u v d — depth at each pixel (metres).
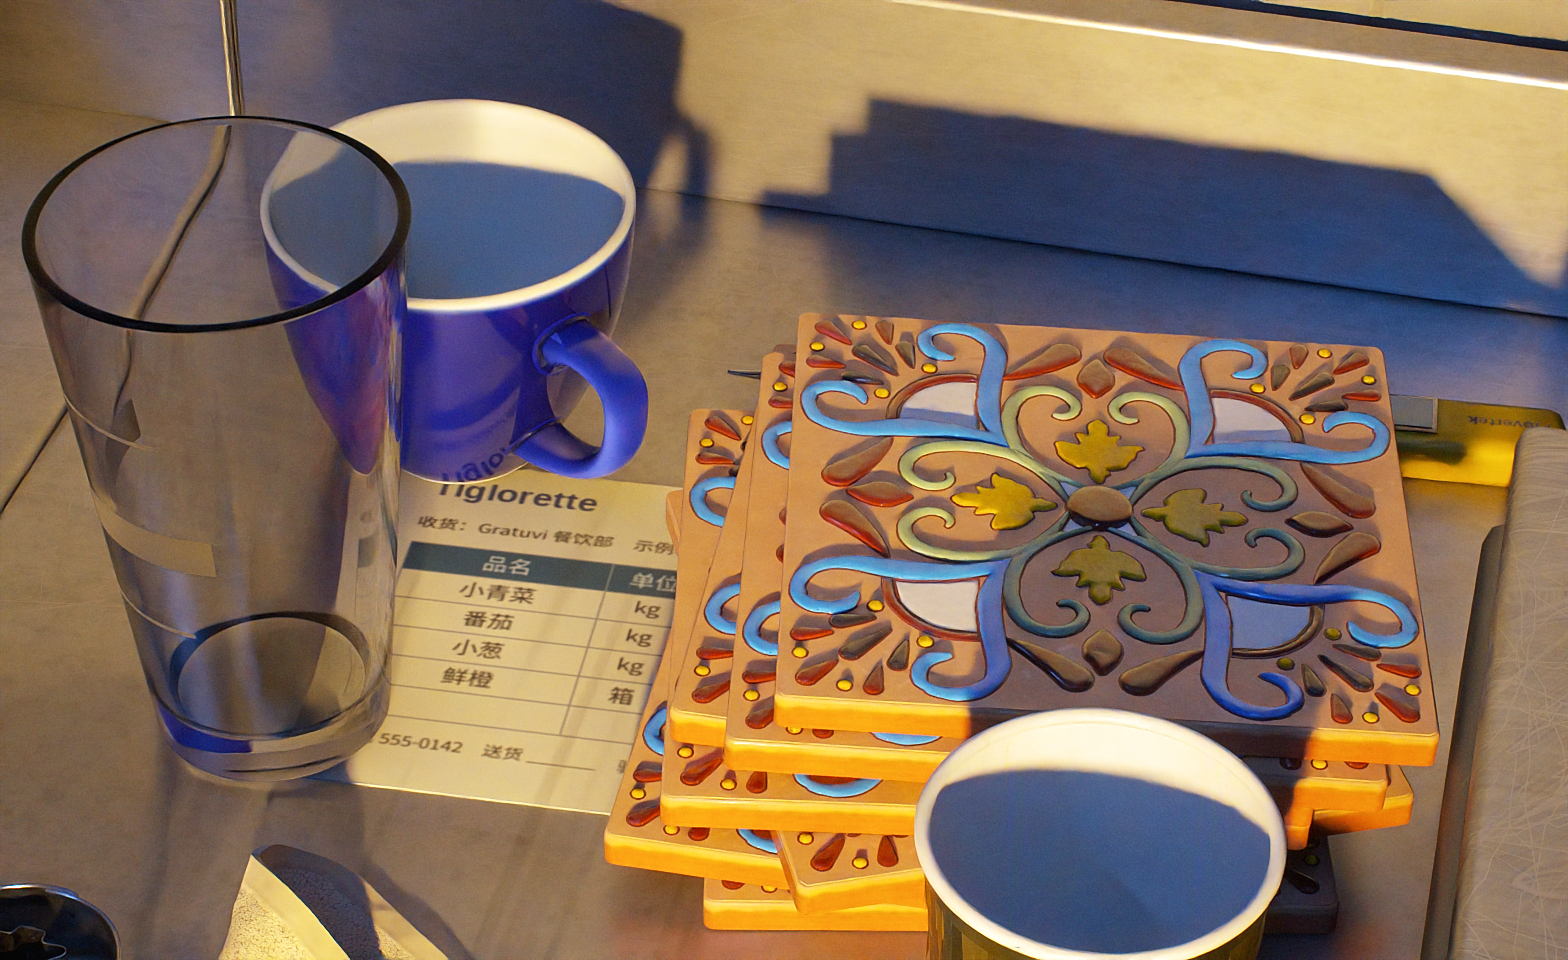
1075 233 1.101
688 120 1.109
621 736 0.934
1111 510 0.891
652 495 1.011
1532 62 1.040
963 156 1.094
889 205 1.111
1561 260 1.068
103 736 0.934
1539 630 0.816
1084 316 1.080
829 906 0.855
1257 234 1.087
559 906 0.888
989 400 0.925
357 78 1.129
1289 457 0.913
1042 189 1.095
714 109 1.105
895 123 1.093
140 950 0.875
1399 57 1.042
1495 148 1.051
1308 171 1.070
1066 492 0.899
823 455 0.906
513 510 1.006
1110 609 0.865
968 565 0.874
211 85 1.143
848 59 1.083
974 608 0.864
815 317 0.952
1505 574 0.833
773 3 1.078
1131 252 1.101
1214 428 0.922
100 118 1.159
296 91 1.137
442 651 0.959
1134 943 0.829
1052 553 0.881
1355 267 1.086
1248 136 1.067
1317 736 0.836
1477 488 1.018
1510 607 0.823
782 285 1.091
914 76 1.082
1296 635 0.861
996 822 0.807
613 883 0.894
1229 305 1.085
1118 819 0.813
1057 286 1.092
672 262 1.100
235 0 1.122
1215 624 0.860
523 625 0.968
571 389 0.988
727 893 0.877
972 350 0.944
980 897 0.815
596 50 1.102
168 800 0.915
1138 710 0.838
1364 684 0.846
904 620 0.859
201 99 1.147
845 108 1.094
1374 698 0.845
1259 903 0.753
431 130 1.022
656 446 1.030
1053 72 1.070
